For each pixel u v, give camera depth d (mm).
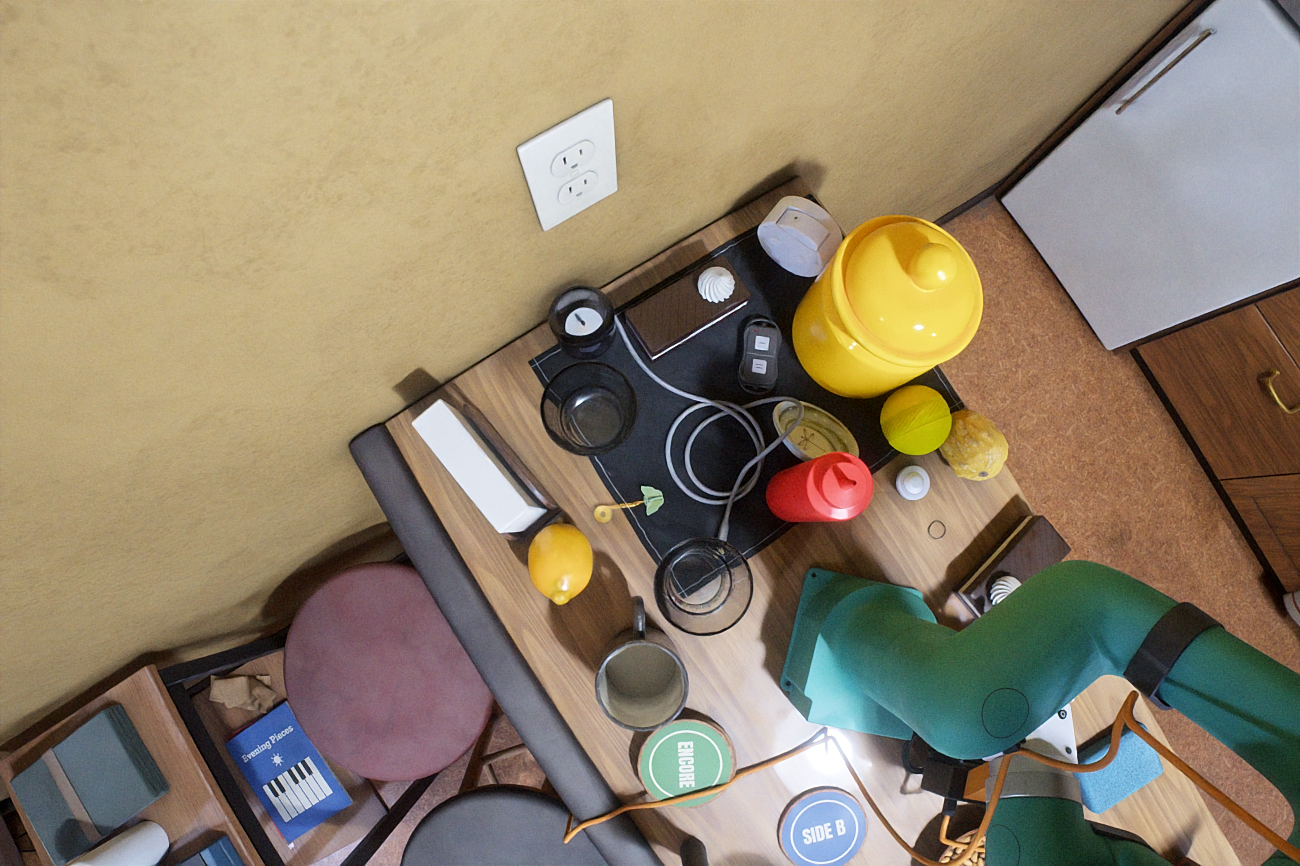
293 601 1205
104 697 815
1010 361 1593
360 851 1015
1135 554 1513
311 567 1039
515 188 413
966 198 1515
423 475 640
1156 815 576
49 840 747
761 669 609
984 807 583
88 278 255
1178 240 1184
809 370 628
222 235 289
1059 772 430
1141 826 575
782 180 683
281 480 622
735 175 600
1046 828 401
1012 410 1574
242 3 194
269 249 321
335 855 1422
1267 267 1038
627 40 335
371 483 633
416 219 380
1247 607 1484
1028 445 1560
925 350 489
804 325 594
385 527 1103
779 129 555
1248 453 1313
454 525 633
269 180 278
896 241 479
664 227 622
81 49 173
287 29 213
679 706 516
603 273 642
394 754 845
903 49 530
